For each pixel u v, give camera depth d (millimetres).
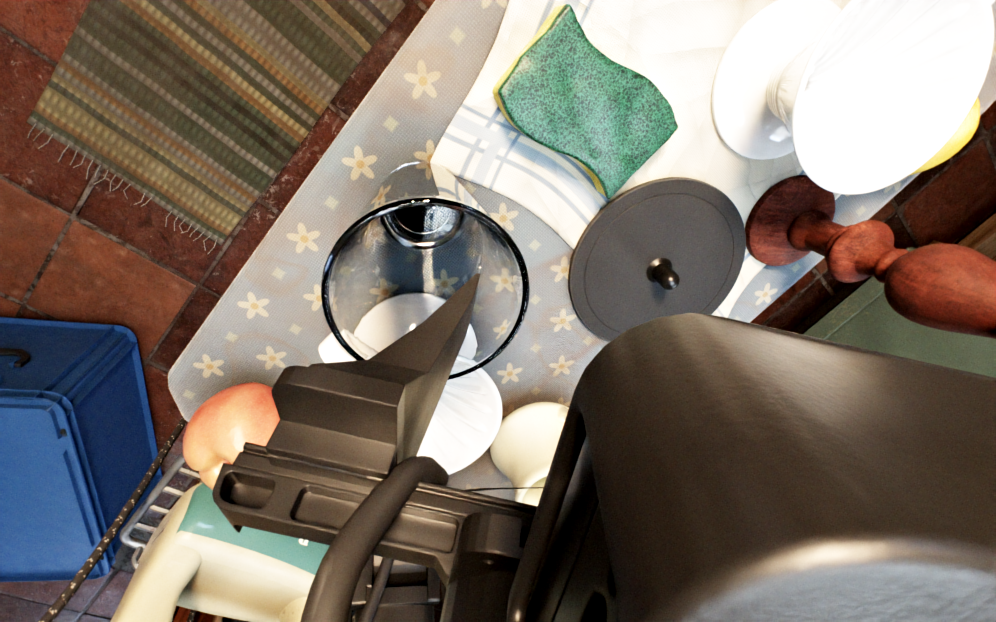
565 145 303
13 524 1090
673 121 306
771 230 372
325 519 110
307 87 1038
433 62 290
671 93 322
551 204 346
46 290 1155
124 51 952
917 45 269
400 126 304
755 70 313
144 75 978
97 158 1037
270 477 110
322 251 335
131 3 919
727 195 367
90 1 909
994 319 240
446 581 105
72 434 1032
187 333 1271
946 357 1203
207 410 329
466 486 476
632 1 291
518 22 286
